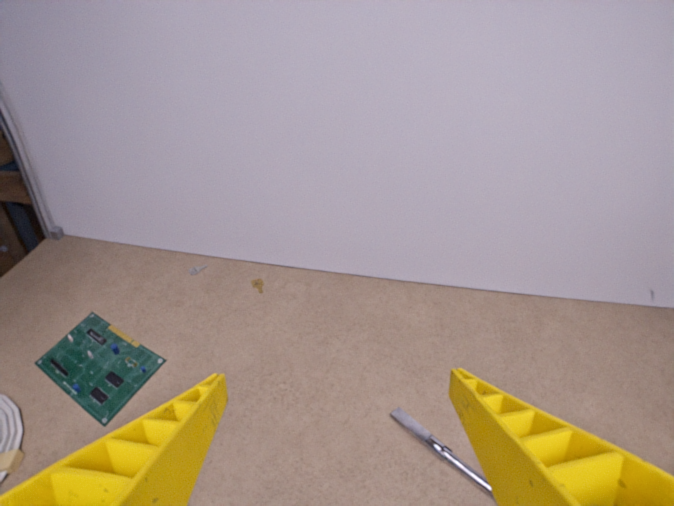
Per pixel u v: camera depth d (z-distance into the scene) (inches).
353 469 17.90
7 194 38.75
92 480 2.35
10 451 15.63
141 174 28.29
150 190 29.06
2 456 15.44
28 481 2.23
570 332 25.79
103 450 2.87
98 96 24.64
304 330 25.84
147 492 2.47
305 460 18.23
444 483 17.09
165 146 26.57
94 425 18.16
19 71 23.98
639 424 18.78
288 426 19.89
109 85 24.04
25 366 20.63
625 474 2.39
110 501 2.38
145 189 29.07
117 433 3.09
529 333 25.86
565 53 18.63
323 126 24.24
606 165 22.04
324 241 29.39
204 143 26.06
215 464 17.53
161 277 29.46
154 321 25.55
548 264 27.42
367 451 18.80
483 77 20.73
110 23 21.21
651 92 18.59
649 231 23.99
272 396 21.45
